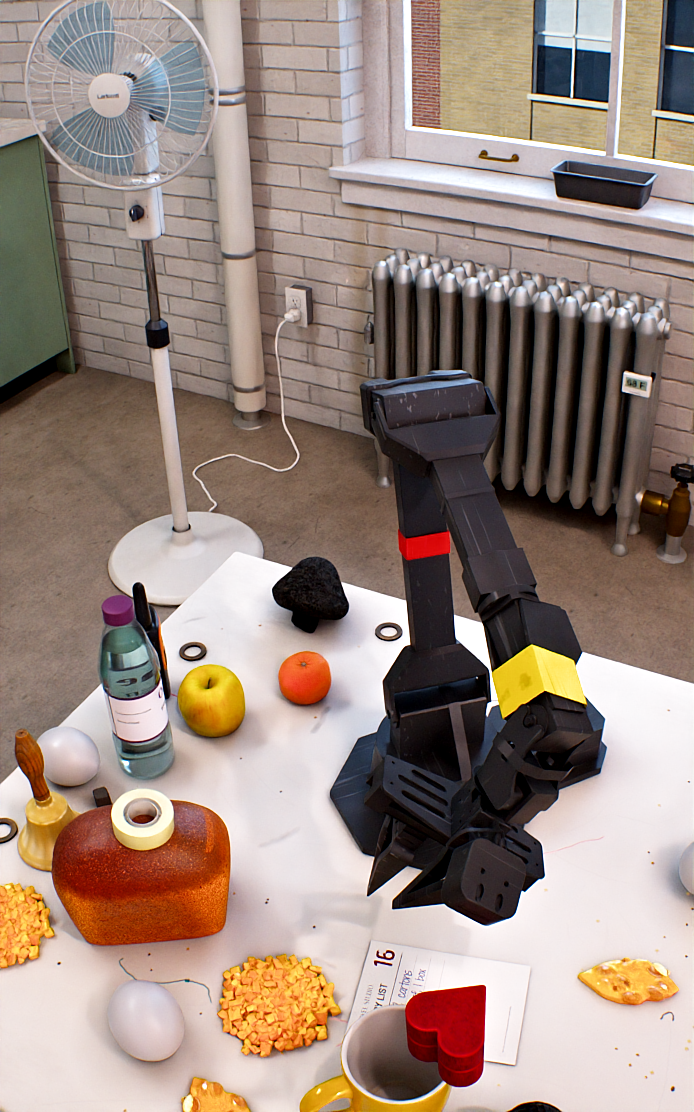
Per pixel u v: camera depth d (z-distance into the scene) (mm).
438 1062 733
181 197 3168
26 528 2924
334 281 3037
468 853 693
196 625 1365
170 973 942
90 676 2409
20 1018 900
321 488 3034
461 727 1024
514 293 2496
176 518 2679
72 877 913
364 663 1294
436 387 895
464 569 816
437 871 825
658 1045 854
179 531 2700
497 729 1115
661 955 931
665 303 2424
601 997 900
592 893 997
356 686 1260
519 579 796
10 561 2795
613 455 2586
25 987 928
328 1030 889
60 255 3569
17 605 2636
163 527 2834
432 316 2670
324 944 965
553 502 2748
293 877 1032
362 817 1082
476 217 2679
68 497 3049
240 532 2811
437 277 2646
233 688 1178
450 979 926
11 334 3414
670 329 2400
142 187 2145
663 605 2541
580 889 1002
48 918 994
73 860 918
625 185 2425
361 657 1303
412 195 2743
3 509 3010
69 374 3733
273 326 3241
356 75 2745
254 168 2976
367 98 2805
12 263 3323
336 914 994
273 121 2861
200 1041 882
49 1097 834
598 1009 890
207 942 970
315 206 2938
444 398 892
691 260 2431
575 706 739
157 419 3418
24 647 2500
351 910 997
